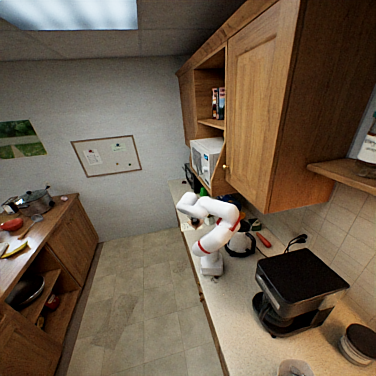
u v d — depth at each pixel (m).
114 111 1.749
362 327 0.634
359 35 0.461
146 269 2.059
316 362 0.645
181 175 2.285
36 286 1.406
